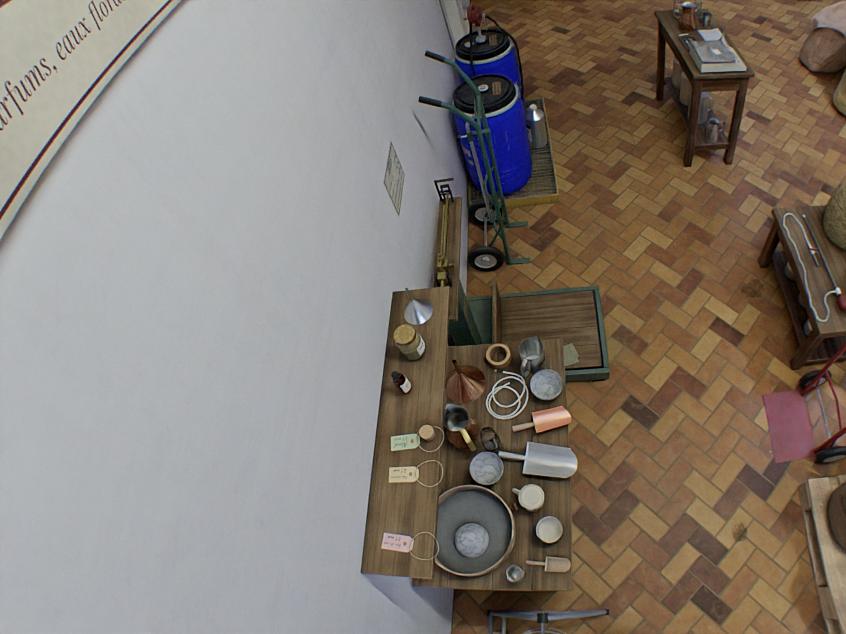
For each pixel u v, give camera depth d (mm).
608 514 2403
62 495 517
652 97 3943
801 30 3964
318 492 1187
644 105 3912
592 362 2748
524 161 3443
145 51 700
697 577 2086
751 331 2656
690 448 2442
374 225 1744
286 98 1179
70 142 567
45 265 531
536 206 3630
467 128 2673
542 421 1955
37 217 519
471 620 2307
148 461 679
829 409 2261
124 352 659
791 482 2152
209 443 825
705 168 3381
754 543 2069
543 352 1968
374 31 1903
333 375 1336
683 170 3429
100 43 585
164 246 758
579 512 2455
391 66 2104
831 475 2088
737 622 1900
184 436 765
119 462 623
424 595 1931
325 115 1402
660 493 2373
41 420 506
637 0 4922
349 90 1598
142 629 592
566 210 3532
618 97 4049
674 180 3404
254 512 924
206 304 855
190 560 727
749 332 2658
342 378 1390
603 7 4980
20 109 470
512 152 3311
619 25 4693
